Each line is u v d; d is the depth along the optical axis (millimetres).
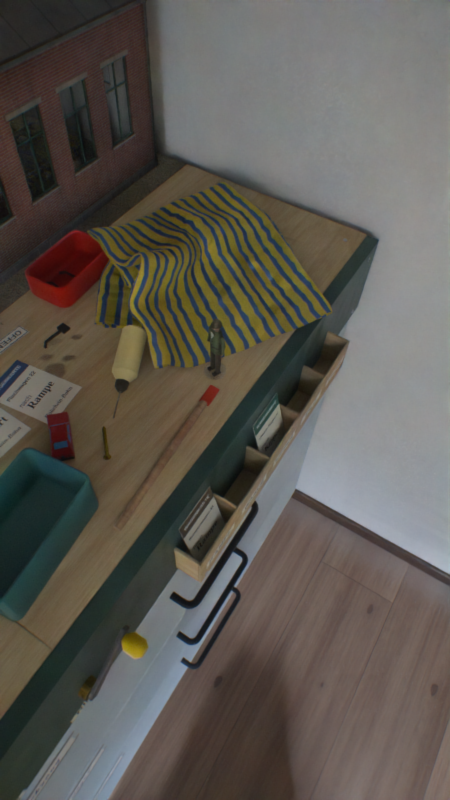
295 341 631
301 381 709
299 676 1190
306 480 1360
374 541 1363
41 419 552
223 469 569
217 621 1251
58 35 559
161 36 734
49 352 606
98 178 732
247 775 1081
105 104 681
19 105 573
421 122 631
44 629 435
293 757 1101
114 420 556
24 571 408
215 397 578
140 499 499
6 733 394
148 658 711
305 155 741
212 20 681
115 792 1057
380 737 1128
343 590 1303
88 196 731
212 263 684
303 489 1400
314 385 700
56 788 595
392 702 1167
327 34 620
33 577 425
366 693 1175
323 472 1289
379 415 1034
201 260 686
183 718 1134
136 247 673
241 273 671
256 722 1135
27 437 540
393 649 1230
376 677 1194
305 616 1265
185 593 727
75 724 540
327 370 749
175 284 650
